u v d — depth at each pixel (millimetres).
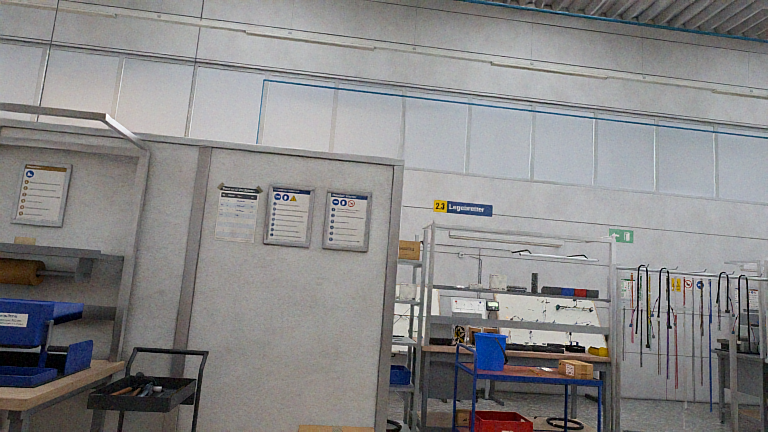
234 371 2539
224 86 7094
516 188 7354
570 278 7270
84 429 2424
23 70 6800
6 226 2503
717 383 7323
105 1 7004
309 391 2569
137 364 2490
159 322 2528
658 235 7520
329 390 2581
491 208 7266
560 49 7735
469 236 4883
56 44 6852
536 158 7506
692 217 7624
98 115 2080
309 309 2622
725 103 7950
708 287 7504
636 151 7714
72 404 2432
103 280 2523
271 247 2641
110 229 2559
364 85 7320
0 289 2462
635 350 7243
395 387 4152
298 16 7307
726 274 3963
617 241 7428
